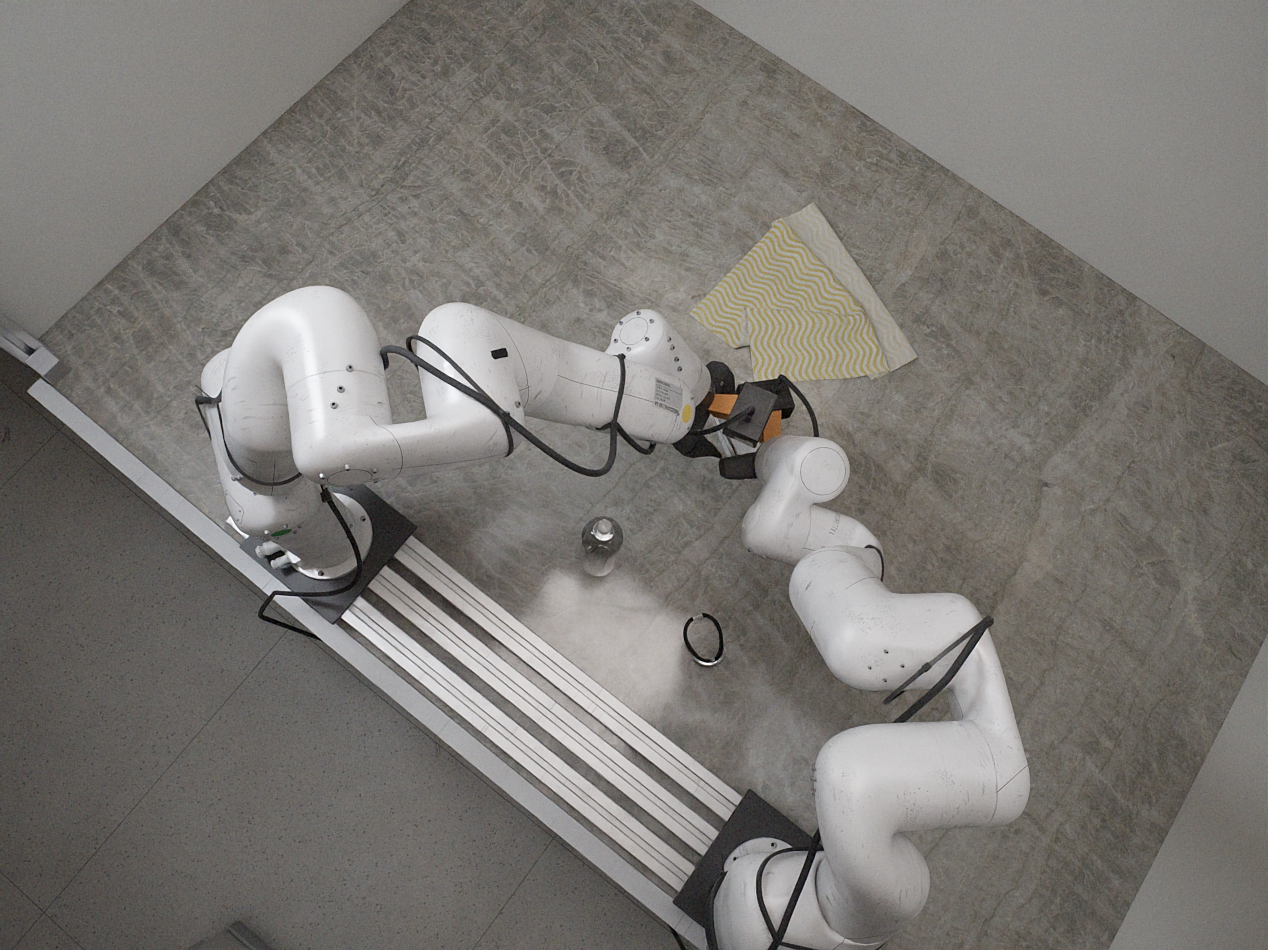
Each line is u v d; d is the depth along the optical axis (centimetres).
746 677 128.0
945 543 136.0
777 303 145.9
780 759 125.0
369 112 151.4
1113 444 142.9
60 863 190.9
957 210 153.9
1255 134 116.5
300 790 198.9
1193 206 130.9
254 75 139.0
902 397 142.7
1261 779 116.0
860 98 156.2
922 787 67.2
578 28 159.6
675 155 153.1
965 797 67.6
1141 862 124.2
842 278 147.6
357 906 192.8
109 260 137.8
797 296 146.5
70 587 208.1
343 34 150.1
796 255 147.9
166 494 130.1
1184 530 139.4
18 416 219.3
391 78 153.7
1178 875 118.0
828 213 151.8
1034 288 150.4
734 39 161.3
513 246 145.7
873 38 144.2
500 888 195.9
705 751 124.6
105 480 216.1
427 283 142.7
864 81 152.5
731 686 127.5
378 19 155.1
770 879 78.7
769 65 160.2
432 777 201.7
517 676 121.9
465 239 145.5
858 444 139.7
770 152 154.6
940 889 121.3
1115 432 143.5
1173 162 127.4
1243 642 134.7
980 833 123.9
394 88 153.1
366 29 154.1
